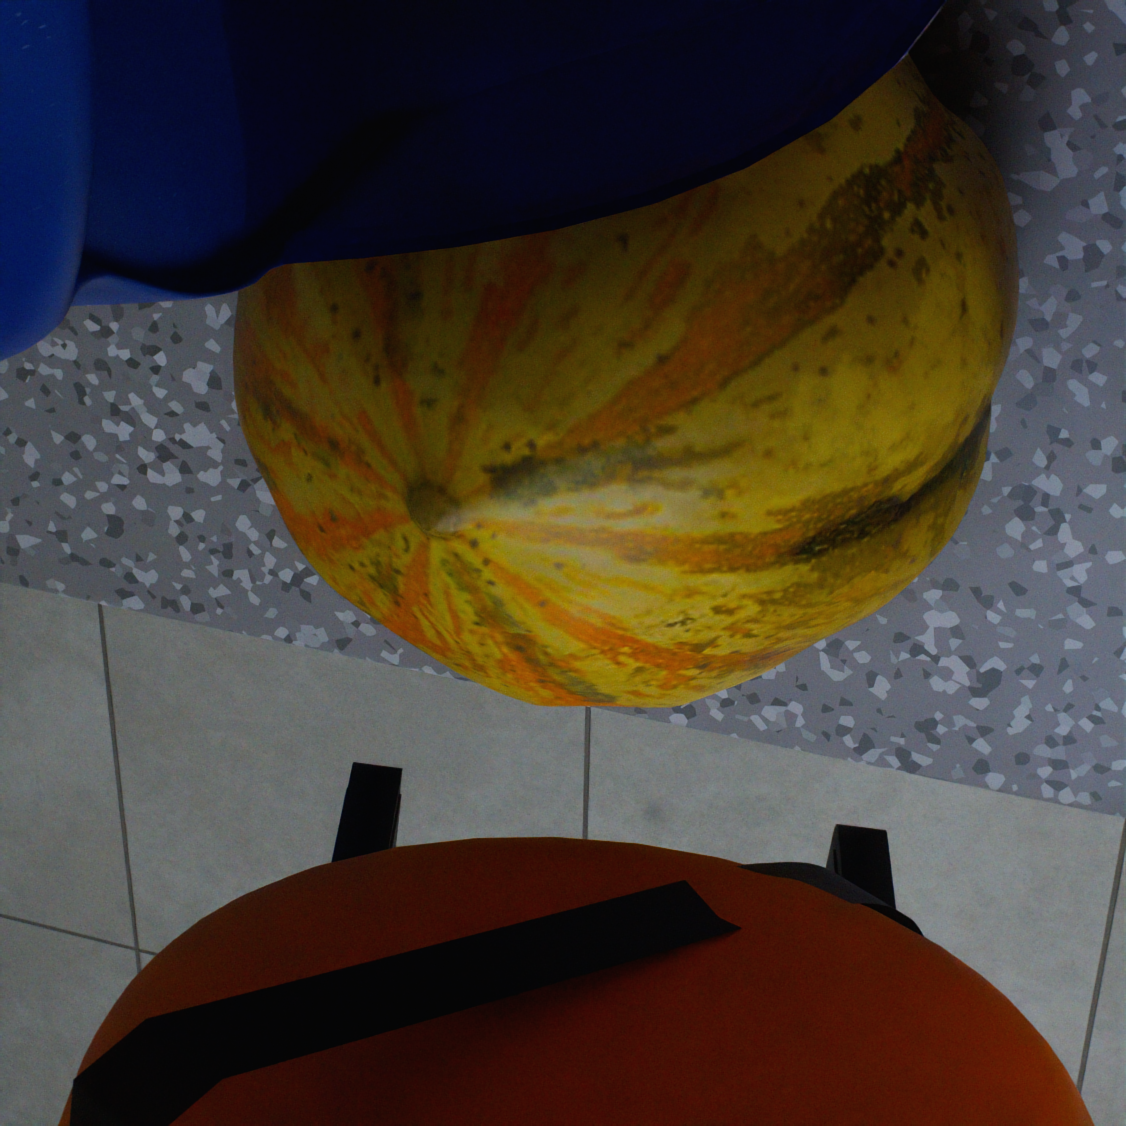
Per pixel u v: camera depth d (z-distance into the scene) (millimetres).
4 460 407
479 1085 153
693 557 277
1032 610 362
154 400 391
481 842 179
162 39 165
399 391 275
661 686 303
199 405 389
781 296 268
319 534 299
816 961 169
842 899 180
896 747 382
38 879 1828
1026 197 329
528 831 1657
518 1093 152
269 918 174
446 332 272
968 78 323
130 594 414
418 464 275
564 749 1611
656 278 266
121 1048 136
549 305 268
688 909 170
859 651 375
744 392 268
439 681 1613
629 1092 153
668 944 164
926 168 288
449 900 170
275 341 291
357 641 404
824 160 273
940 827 1552
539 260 269
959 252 285
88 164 135
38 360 394
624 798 1618
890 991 170
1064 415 344
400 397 275
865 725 382
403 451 276
